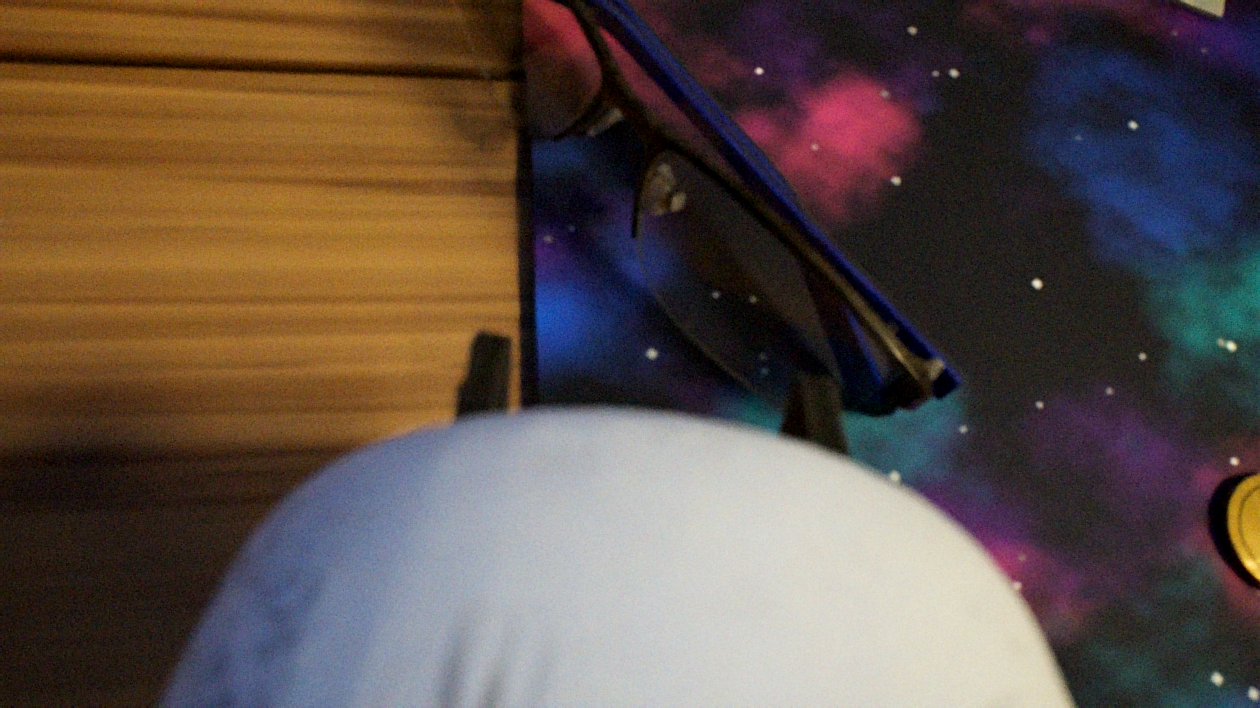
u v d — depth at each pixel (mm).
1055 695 70
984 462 183
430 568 62
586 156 192
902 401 156
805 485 72
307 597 64
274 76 190
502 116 196
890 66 213
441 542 64
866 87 210
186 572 155
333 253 179
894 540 70
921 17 220
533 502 66
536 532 64
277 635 62
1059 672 171
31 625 149
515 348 178
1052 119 215
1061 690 73
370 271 179
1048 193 208
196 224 177
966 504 179
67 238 172
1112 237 207
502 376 100
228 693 60
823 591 63
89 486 158
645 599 59
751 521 66
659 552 62
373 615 60
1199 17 234
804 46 211
